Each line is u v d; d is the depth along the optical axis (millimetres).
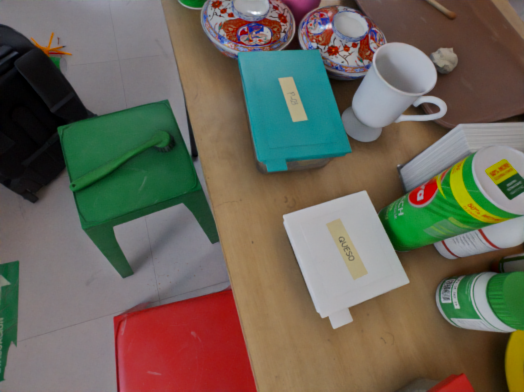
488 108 534
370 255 363
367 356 366
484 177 267
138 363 580
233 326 624
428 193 323
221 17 454
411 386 360
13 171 917
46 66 809
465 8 627
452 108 523
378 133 479
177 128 778
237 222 406
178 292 1052
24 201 1097
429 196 320
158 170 726
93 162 713
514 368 365
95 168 709
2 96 779
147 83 1346
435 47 574
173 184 719
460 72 558
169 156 743
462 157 349
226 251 390
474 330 393
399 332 380
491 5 612
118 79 1335
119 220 694
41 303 988
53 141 973
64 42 1371
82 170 703
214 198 414
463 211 286
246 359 605
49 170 1067
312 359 357
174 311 621
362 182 452
